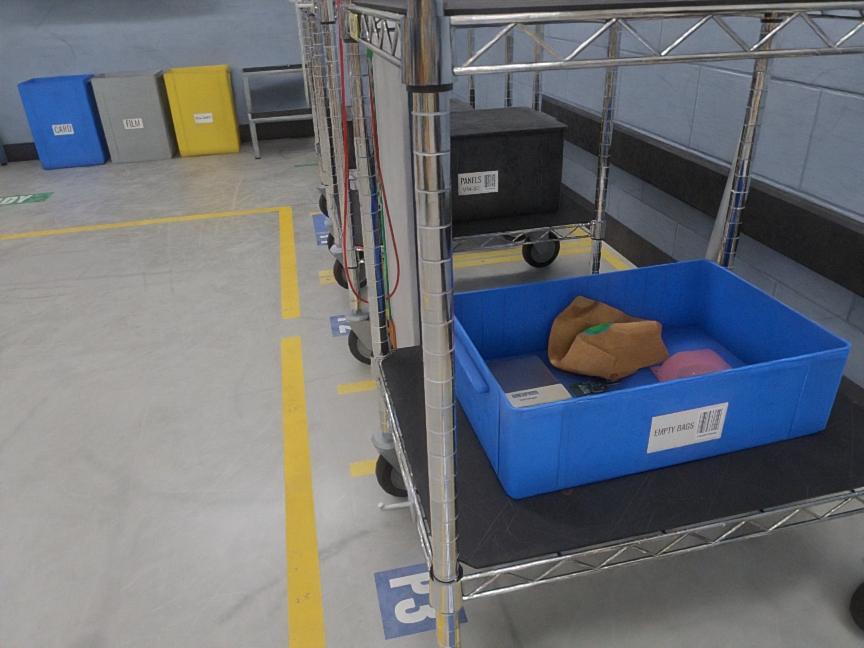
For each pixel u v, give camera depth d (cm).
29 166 349.2
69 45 341.2
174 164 339.6
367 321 146.3
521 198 151.5
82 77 346.8
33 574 100.9
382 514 110.4
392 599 95.0
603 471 71.0
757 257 145.8
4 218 267.2
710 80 153.5
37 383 151.3
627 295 95.2
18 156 360.0
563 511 68.5
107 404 142.6
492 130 144.5
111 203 280.3
